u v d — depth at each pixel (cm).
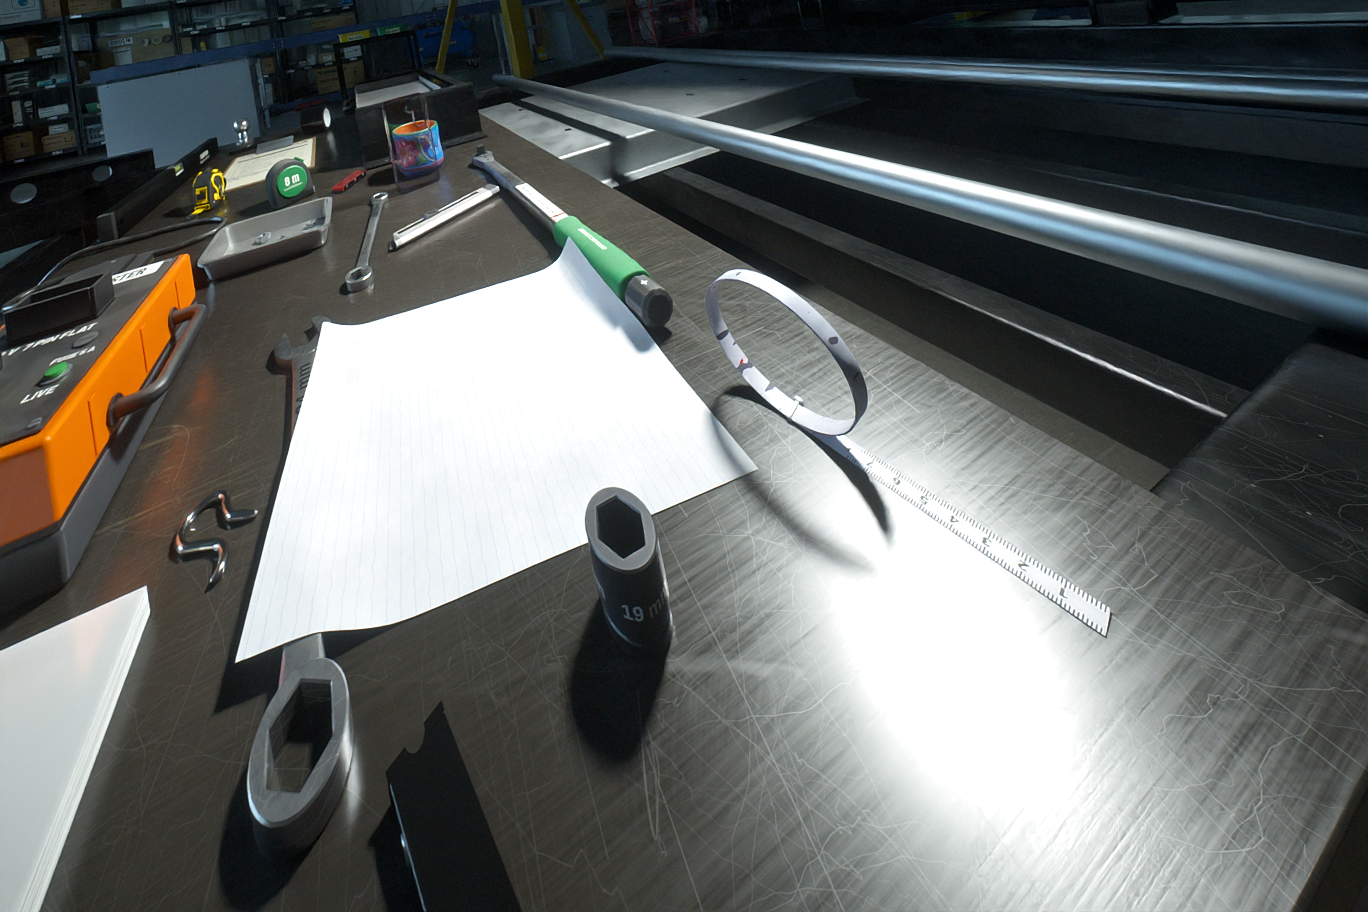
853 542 19.5
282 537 23.1
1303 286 25.9
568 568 20.5
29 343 33.4
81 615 21.2
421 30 656.3
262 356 38.9
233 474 28.4
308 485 25.7
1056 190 65.5
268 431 31.1
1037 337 41.1
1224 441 21.8
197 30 564.2
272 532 23.3
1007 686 15.2
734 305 34.5
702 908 12.5
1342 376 23.6
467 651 18.5
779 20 201.9
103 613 21.1
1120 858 12.1
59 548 23.7
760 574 19.1
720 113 100.9
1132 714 14.2
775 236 66.8
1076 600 16.7
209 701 18.4
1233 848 12.0
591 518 19.3
